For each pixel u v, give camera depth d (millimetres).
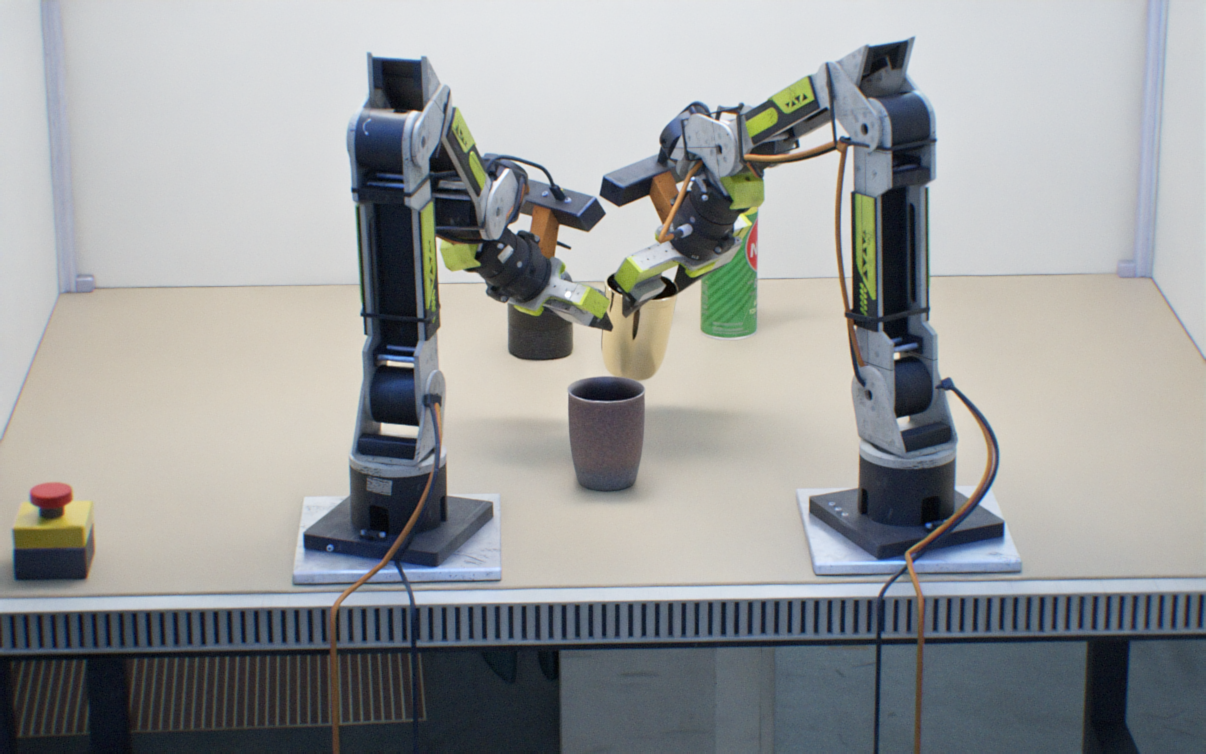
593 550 3154
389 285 3121
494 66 3879
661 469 3362
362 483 3114
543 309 3376
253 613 3038
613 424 3268
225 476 3346
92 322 3825
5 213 3508
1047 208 3964
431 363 3123
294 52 3864
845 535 3150
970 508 3068
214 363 3684
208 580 3086
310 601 3045
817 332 3783
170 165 3904
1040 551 3150
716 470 3359
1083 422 3493
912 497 3126
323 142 3902
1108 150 3943
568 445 3430
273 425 3490
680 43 3879
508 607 3048
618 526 3213
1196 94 3715
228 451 3416
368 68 3050
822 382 3617
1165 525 3213
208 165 3905
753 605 3055
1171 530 3200
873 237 3086
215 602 3044
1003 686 4762
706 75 3893
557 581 3081
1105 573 3098
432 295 3094
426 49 3869
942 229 3968
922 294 3135
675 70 3889
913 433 3125
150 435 3462
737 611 3059
